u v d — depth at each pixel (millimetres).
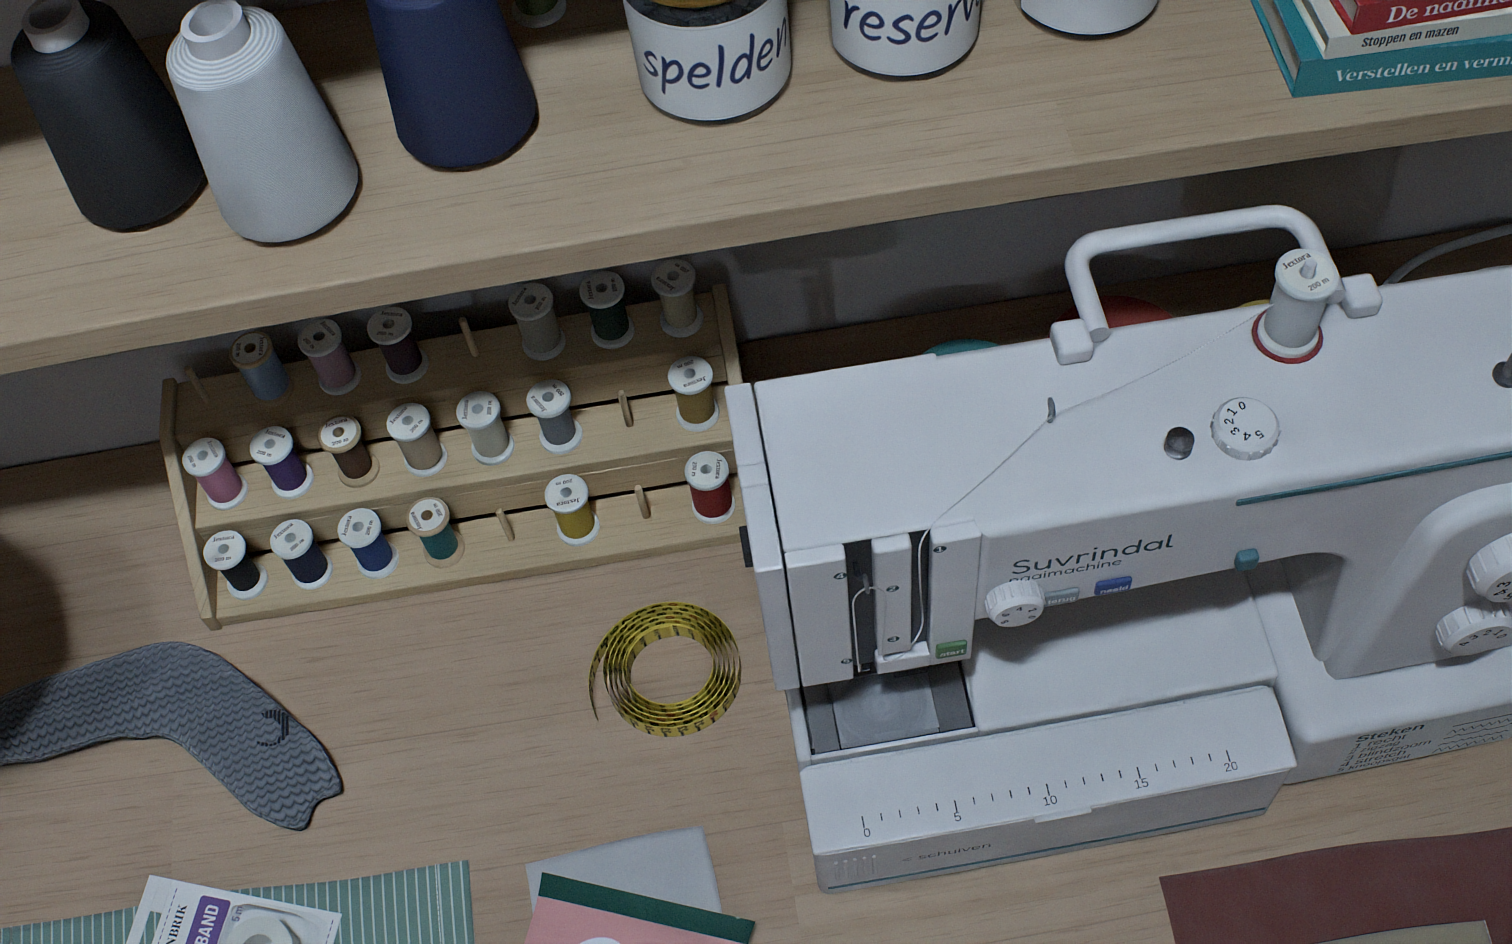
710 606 982
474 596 998
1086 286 702
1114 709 843
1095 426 678
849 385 699
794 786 917
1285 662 844
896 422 687
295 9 785
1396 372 682
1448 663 835
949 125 709
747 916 878
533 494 1001
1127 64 722
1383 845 868
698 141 714
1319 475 660
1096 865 878
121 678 960
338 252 696
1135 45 728
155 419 1063
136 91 661
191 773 946
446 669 972
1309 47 688
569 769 932
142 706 953
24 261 710
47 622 1010
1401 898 852
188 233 710
